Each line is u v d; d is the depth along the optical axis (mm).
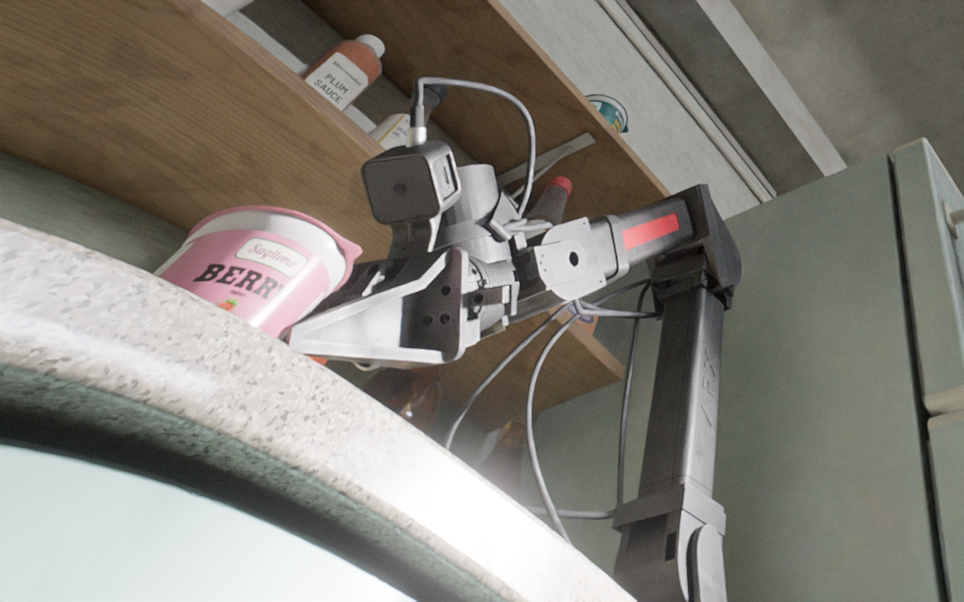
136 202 772
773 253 992
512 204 580
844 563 646
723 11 2969
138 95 706
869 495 676
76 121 721
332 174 753
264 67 690
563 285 591
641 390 927
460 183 546
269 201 773
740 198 1867
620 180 1151
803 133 3191
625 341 1015
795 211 1036
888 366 764
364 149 737
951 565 604
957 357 732
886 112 3365
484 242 540
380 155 495
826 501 693
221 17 680
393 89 1068
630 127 1557
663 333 762
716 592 604
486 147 1124
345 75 867
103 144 735
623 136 1520
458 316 430
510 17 1017
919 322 785
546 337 876
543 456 933
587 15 1597
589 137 1103
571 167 1140
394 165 488
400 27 1018
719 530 644
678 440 666
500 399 938
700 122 1825
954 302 784
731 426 812
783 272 953
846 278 887
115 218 766
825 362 810
